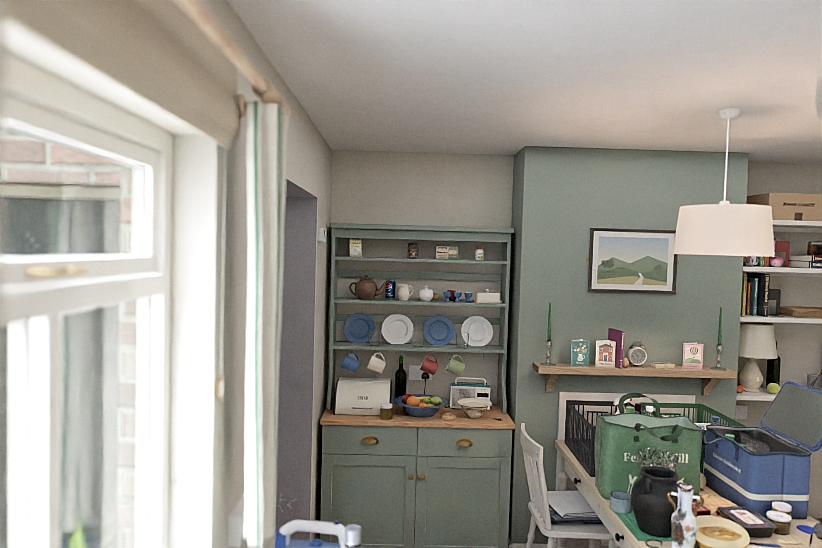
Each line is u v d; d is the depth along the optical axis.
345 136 3.361
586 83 2.179
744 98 2.323
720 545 2.197
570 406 3.377
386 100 2.514
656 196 3.517
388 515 3.477
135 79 0.948
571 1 1.473
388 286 3.751
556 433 3.568
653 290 3.523
